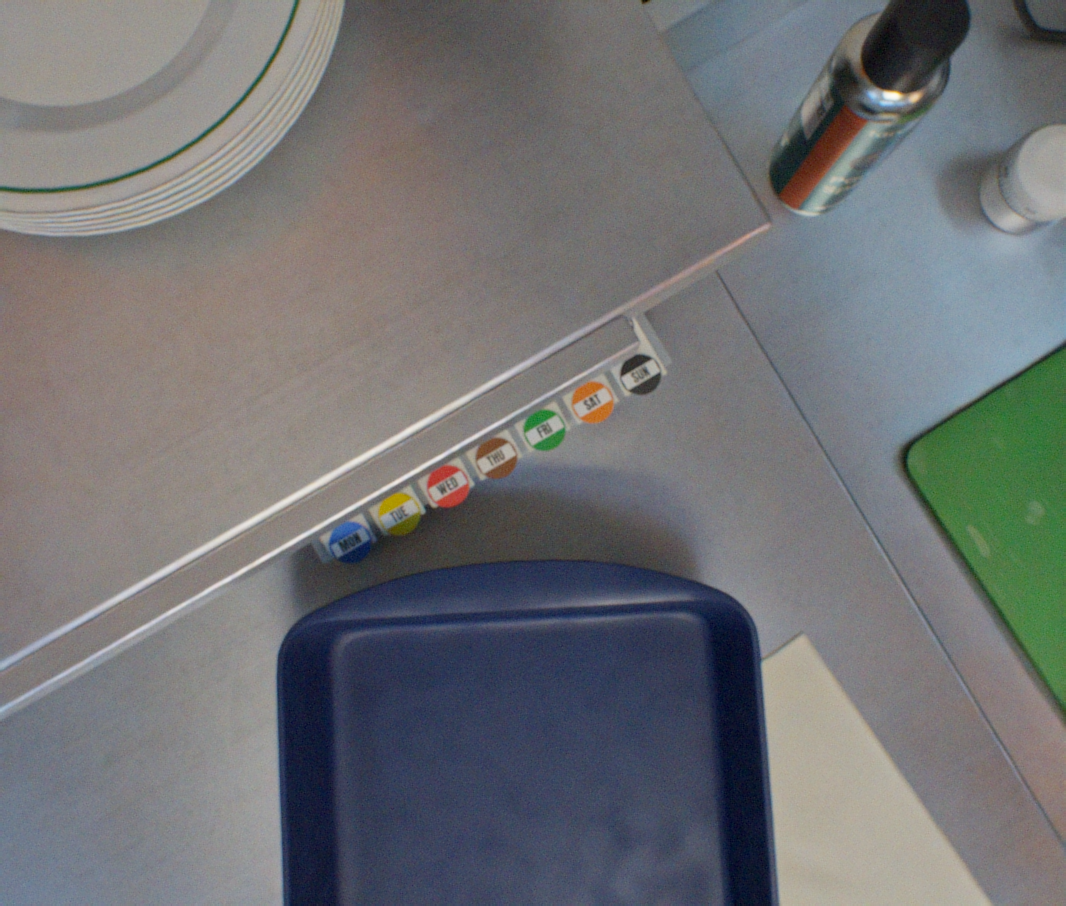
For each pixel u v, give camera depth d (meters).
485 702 0.646
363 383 0.475
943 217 0.765
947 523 0.741
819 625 0.653
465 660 0.647
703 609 0.632
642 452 0.659
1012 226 0.750
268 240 0.479
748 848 0.604
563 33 0.486
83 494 0.472
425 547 0.655
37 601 0.469
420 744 0.644
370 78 0.484
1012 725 0.743
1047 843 0.645
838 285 0.762
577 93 0.484
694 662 0.647
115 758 0.647
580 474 0.658
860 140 0.620
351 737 0.644
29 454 0.473
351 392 0.475
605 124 0.483
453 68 0.484
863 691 0.650
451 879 0.639
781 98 0.771
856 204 0.766
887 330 0.760
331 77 0.484
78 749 0.647
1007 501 0.742
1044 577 0.739
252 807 0.645
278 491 0.472
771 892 0.573
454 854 0.640
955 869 0.644
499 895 0.639
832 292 0.762
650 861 0.640
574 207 0.481
